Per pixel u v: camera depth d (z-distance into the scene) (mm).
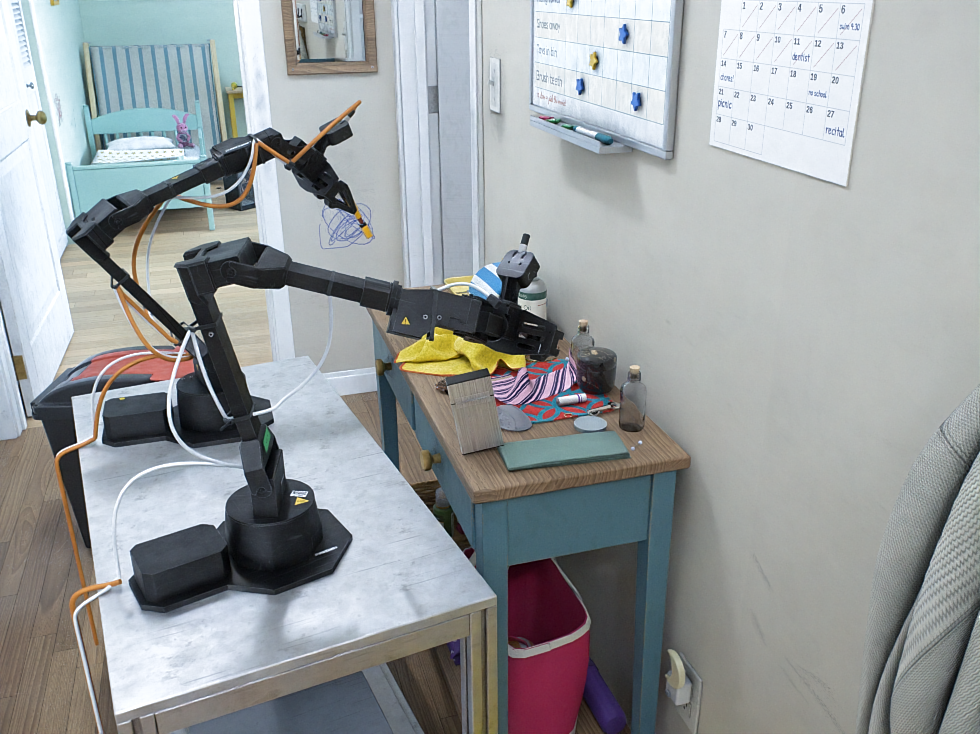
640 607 1441
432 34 2944
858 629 1017
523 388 1478
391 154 3098
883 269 907
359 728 1532
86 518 2417
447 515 2068
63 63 5803
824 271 996
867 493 973
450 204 3122
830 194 971
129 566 1277
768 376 1127
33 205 3491
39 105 4970
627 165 1435
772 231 1081
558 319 1823
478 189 2209
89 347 3828
